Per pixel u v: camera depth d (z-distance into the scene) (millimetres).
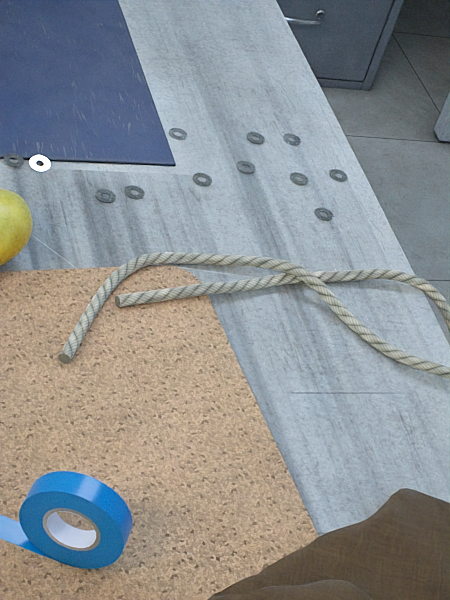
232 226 1064
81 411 875
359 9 2871
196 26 1275
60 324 929
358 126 2918
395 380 981
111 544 762
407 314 1039
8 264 967
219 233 1053
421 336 1024
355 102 2988
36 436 850
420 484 910
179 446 874
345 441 923
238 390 925
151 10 1277
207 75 1216
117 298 953
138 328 945
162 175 1089
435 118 3026
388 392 969
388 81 3093
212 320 970
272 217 1085
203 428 891
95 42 1205
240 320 986
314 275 1018
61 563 784
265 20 1316
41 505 757
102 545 765
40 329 920
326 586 783
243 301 1002
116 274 967
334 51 2936
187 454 871
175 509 835
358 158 2827
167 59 1219
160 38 1243
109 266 993
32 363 895
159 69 1203
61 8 1234
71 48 1188
